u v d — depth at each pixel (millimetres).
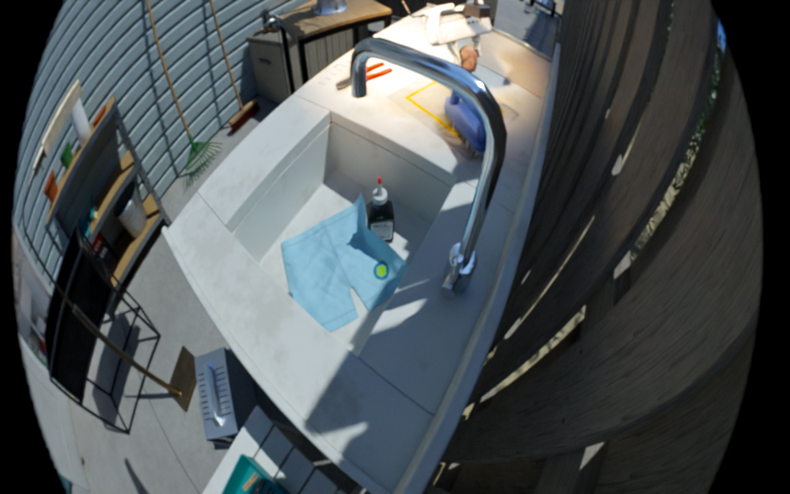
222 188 536
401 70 753
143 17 931
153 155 1562
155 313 1313
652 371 129
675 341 108
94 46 590
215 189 535
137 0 789
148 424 965
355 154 701
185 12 1268
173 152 1754
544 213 1086
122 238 1414
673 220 196
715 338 52
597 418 191
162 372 1144
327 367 377
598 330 273
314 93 694
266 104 2289
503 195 531
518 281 1107
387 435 334
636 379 151
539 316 587
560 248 615
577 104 890
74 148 725
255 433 669
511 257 357
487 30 574
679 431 81
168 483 827
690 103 110
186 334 1279
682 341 97
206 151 2019
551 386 352
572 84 1174
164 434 969
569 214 625
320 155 692
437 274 448
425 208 666
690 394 70
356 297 602
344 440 329
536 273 801
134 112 1233
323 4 991
